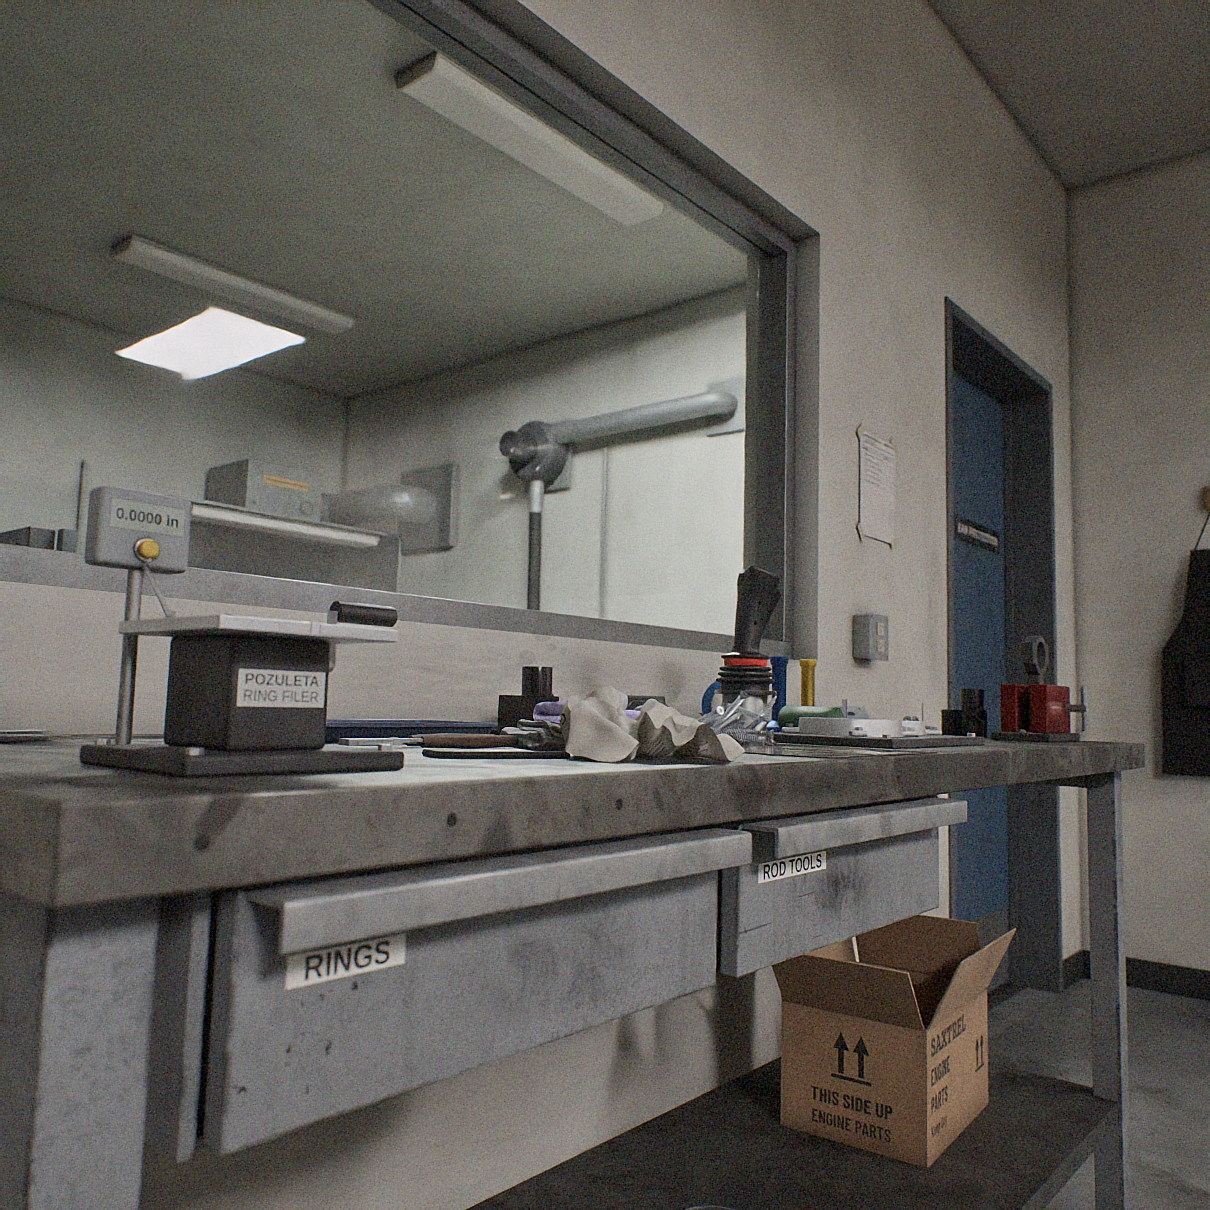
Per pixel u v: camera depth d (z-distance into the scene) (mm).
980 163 3214
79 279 5077
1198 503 3561
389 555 6406
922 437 2758
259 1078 493
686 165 2044
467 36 1615
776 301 2357
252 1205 1163
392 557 6384
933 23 2956
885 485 2552
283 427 6587
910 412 2704
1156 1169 2121
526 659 1545
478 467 6050
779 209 2240
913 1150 1513
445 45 1639
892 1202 1392
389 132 3679
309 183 4061
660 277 4864
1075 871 3660
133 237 4550
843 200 2450
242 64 3304
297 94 3461
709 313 5037
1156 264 3723
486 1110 1443
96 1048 460
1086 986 3541
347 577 6676
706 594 4889
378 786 541
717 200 2128
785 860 882
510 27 1658
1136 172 3798
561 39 1685
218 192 4155
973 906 3307
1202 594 3471
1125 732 3643
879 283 2588
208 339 5890
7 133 3755
